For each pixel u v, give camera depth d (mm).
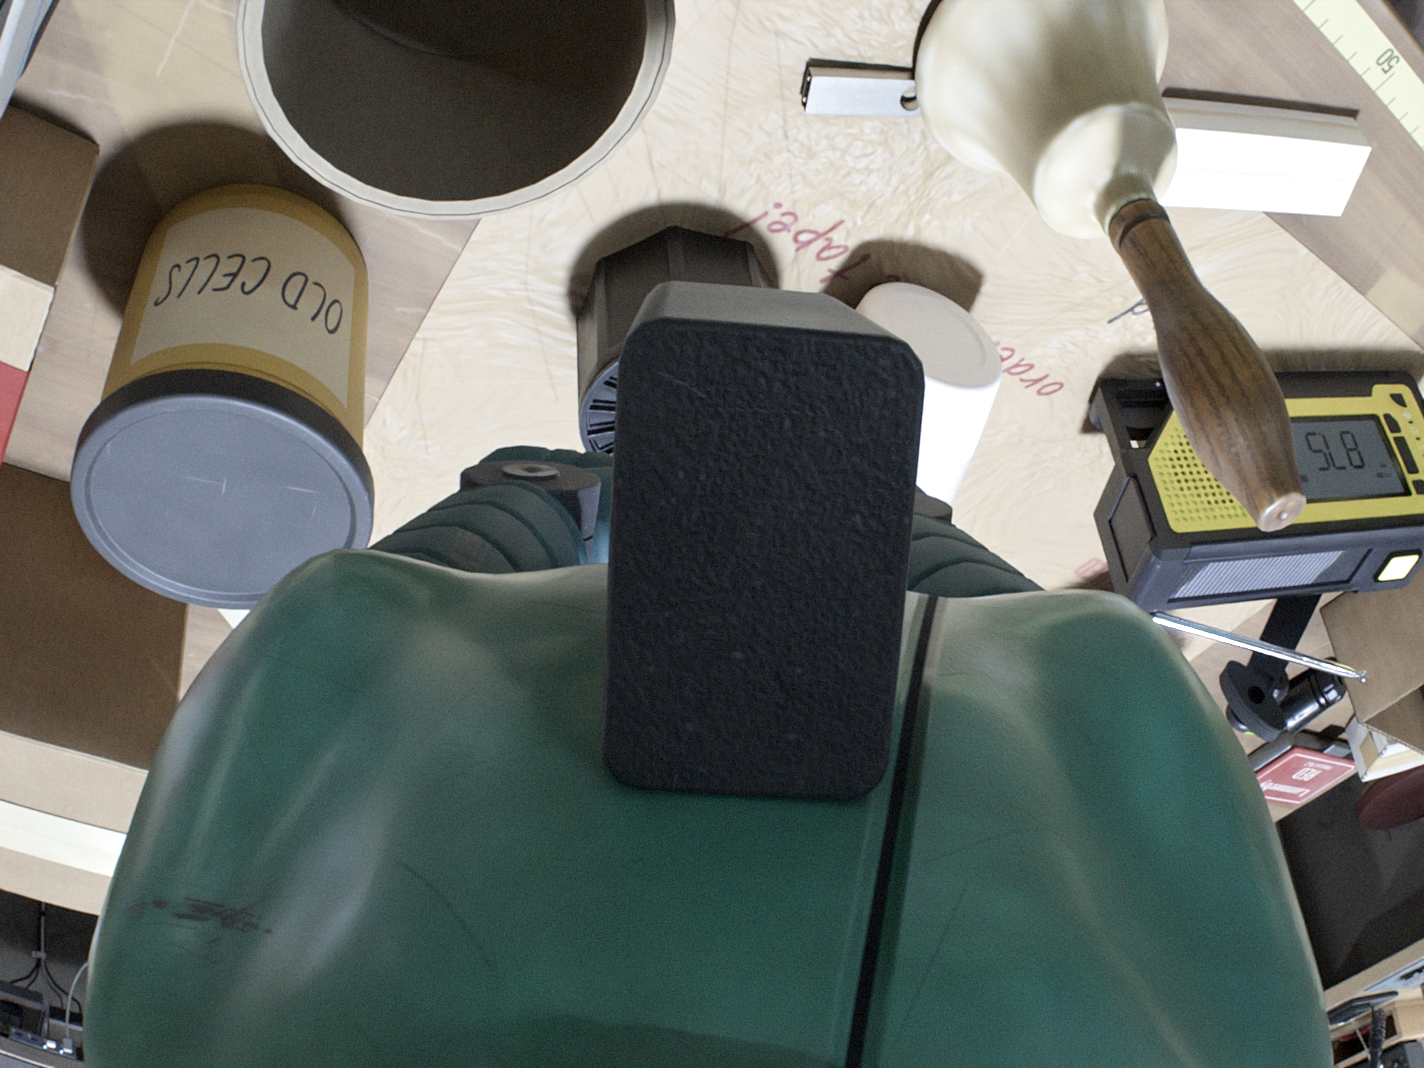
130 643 418
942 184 397
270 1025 56
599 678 69
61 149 308
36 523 412
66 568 413
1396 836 2656
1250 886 80
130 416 293
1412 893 2582
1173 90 378
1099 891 67
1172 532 444
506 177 254
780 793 61
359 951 55
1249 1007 73
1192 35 361
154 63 306
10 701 374
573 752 63
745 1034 51
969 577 122
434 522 124
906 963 54
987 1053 52
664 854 58
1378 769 786
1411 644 621
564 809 60
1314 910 2786
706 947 53
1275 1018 73
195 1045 61
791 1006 52
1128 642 89
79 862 449
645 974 52
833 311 69
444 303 401
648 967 52
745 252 399
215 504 329
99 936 72
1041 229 419
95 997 67
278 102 222
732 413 57
